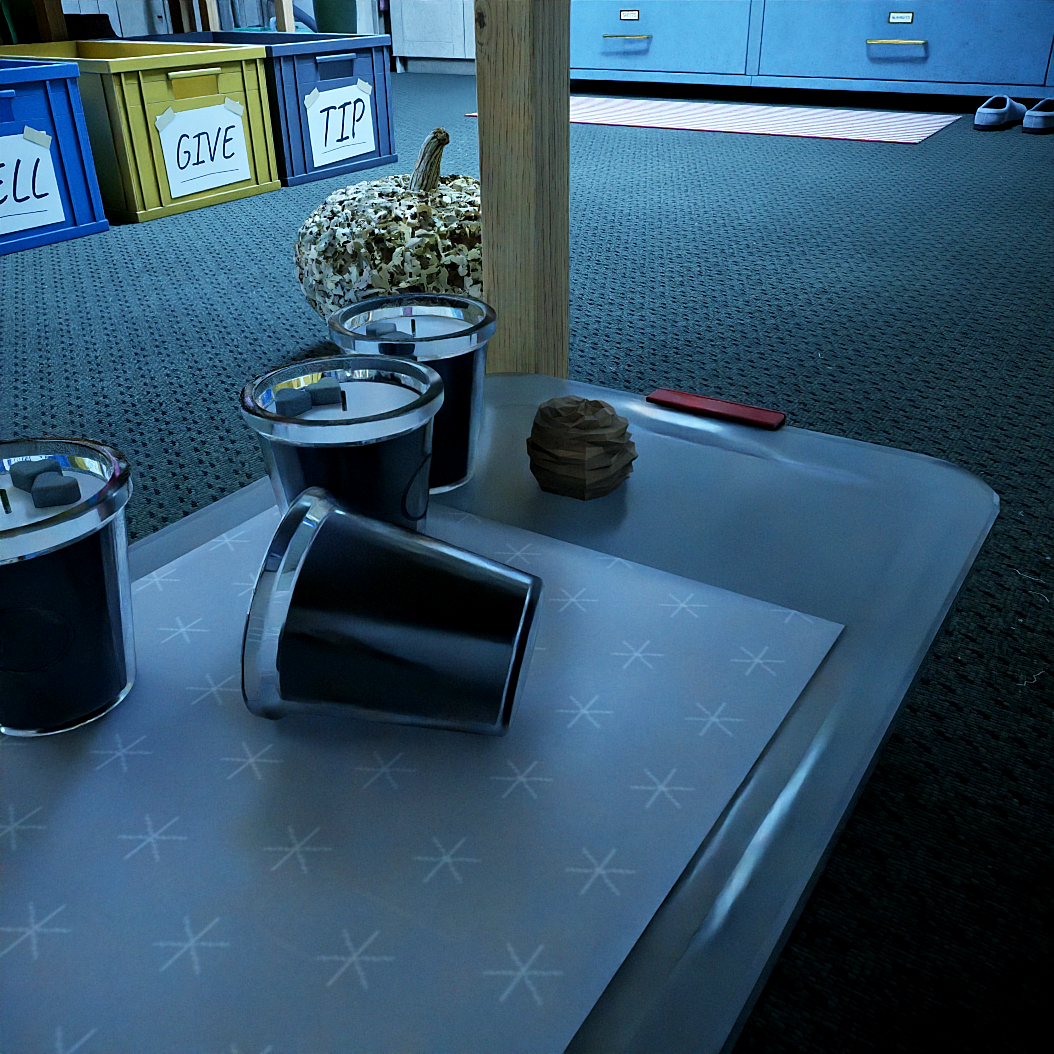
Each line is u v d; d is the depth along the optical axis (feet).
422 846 1.121
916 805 1.866
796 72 10.924
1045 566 2.596
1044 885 1.701
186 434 3.417
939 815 1.844
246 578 1.622
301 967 0.987
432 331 1.842
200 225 6.253
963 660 2.252
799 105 11.158
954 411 3.500
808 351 4.063
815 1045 1.455
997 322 4.356
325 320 3.918
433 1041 0.917
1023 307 4.540
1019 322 4.352
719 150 8.516
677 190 7.021
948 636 2.333
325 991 0.963
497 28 2.182
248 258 5.513
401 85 13.713
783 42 10.869
